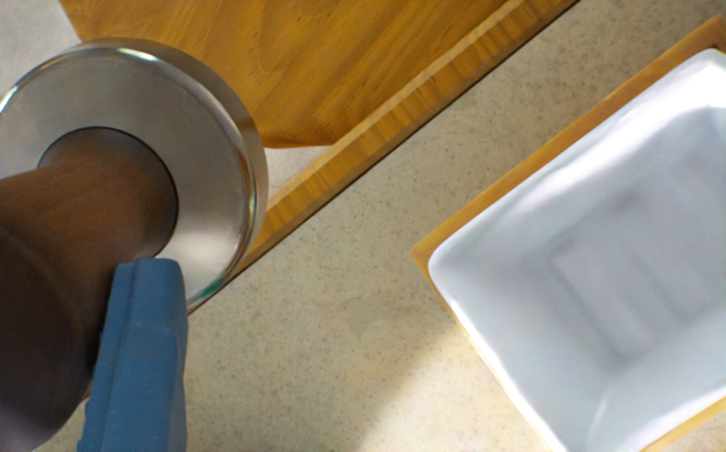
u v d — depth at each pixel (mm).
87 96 274
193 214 277
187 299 288
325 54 797
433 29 772
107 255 232
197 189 276
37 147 278
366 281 498
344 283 501
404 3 777
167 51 279
